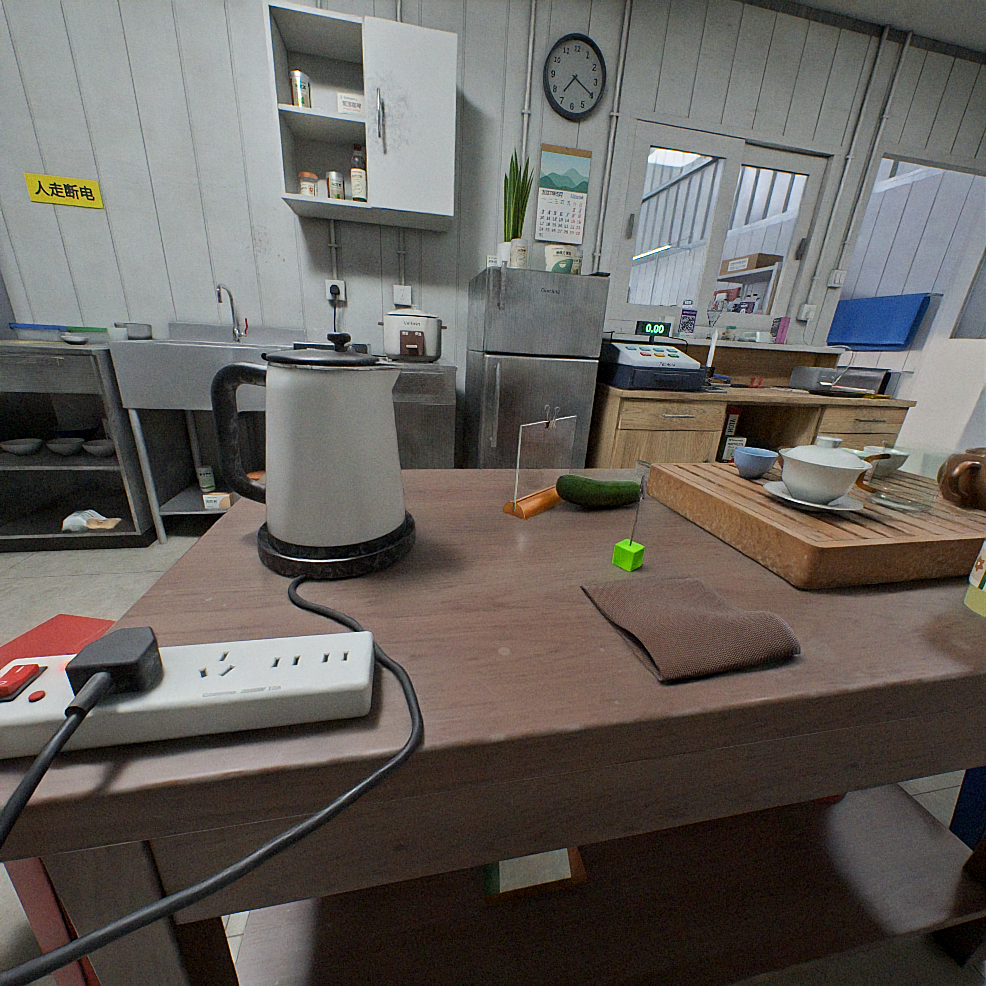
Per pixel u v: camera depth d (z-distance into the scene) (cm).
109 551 176.1
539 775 28.9
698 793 37.7
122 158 174.4
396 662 31.9
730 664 33.4
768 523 49.9
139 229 183.2
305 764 24.8
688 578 46.1
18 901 69.4
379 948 55.0
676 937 57.6
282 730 26.7
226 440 46.8
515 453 185.2
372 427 42.9
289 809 25.6
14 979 16.4
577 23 188.4
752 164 226.4
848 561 45.8
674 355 187.9
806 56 210.6
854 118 225.1
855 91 221.0
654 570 48.8
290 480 41.6
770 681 33.1
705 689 31.9
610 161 209.9
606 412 193.0
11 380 147.0
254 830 28.9
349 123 165.7
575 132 202.5
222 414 45.8
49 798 22.2
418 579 44.2
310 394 39.4
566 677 32.3
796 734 33.2
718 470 71.3
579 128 202.2
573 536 56.4
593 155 207.3
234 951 65.3
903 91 225.3
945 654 37.4
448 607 39.9
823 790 41.7
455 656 33.8
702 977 54.0
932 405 283.6
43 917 49.1
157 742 25.4
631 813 36.8
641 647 35.7
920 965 68.1
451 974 53.1
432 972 53.1
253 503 61.0
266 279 198.5
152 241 185.5
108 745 24.7
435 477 77.1
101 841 23.6
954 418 272.7
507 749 27.5
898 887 64.6
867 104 224.0
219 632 34.9
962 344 268.0
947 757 44.3
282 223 192.3
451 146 169.8
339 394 40.1
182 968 31.7
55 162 170.9
